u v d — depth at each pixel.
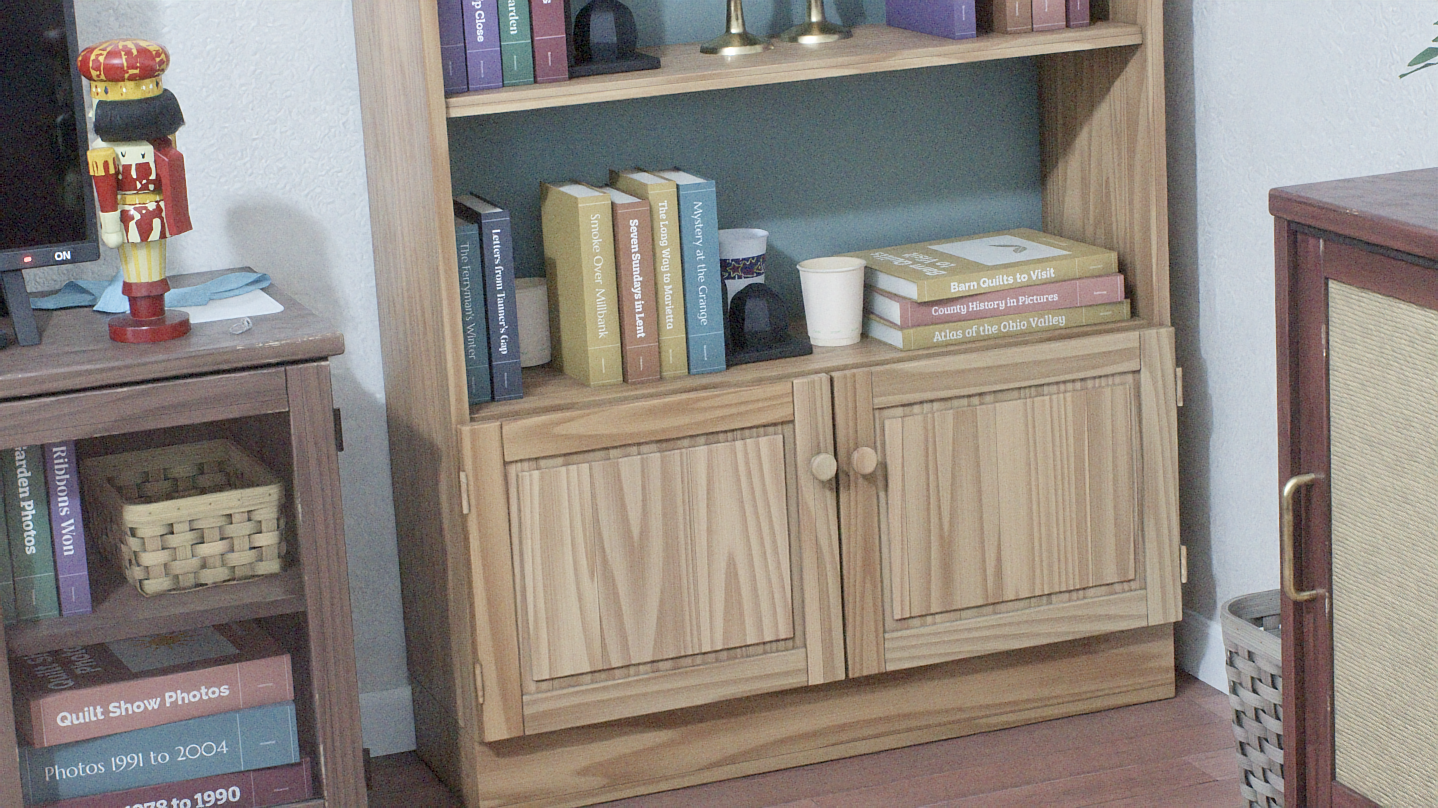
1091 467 3.614
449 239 3.308
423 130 3.297
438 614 3.517
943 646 3.589
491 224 3.381
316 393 3.139
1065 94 3.763
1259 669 3.090
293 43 3.520
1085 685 3.699
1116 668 3.709
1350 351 2.546
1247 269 3.591
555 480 3.384
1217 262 3.654
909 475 3.533
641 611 3.450
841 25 3.724
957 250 3.710
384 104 3.438
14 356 3.115
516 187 3.621
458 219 3.435
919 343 3.558
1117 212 3.677
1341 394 2.568
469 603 3.395
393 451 3.615
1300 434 2.627
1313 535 2.629
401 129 3.383
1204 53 3.618
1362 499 2.559
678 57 3.524
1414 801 2.547
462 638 3.430
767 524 3.483
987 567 3.591
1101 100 3.677
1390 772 2.576
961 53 3.487
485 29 3.333
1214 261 3.661
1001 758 3.577
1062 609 3.635
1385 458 2.518
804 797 3.491
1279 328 2.618
